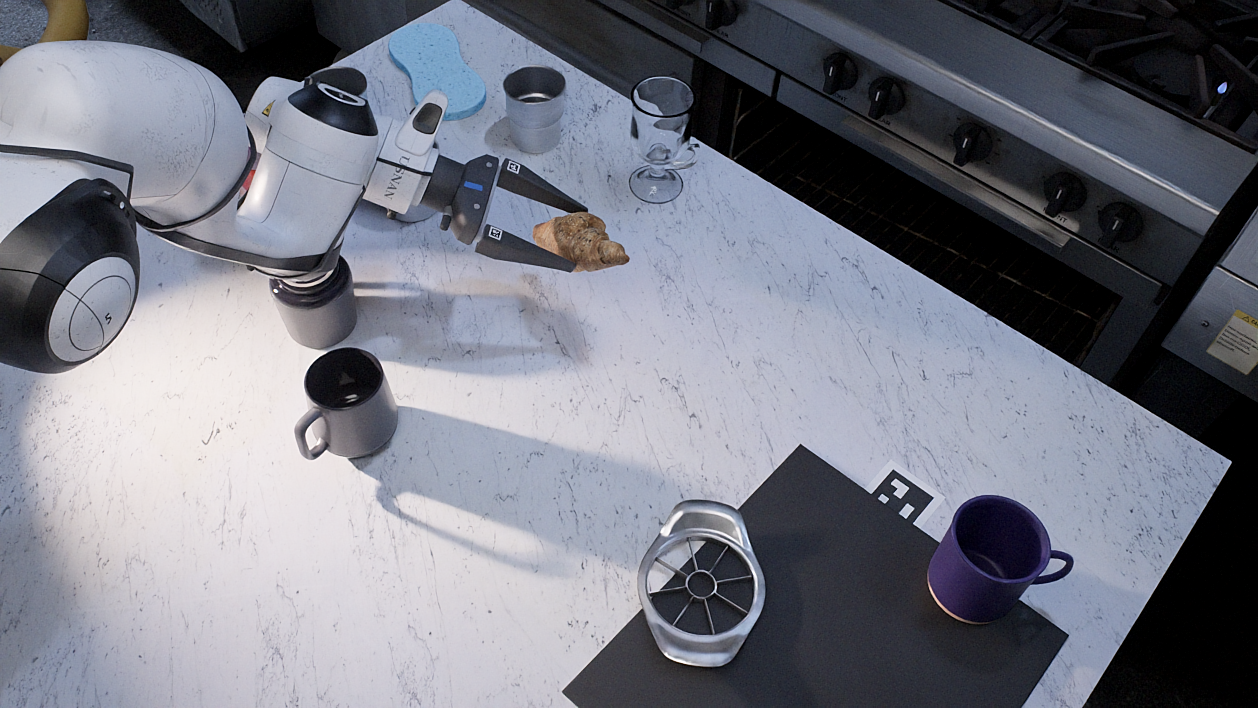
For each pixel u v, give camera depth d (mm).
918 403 1153
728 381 1164
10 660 938
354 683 937
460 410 1129
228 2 2381
